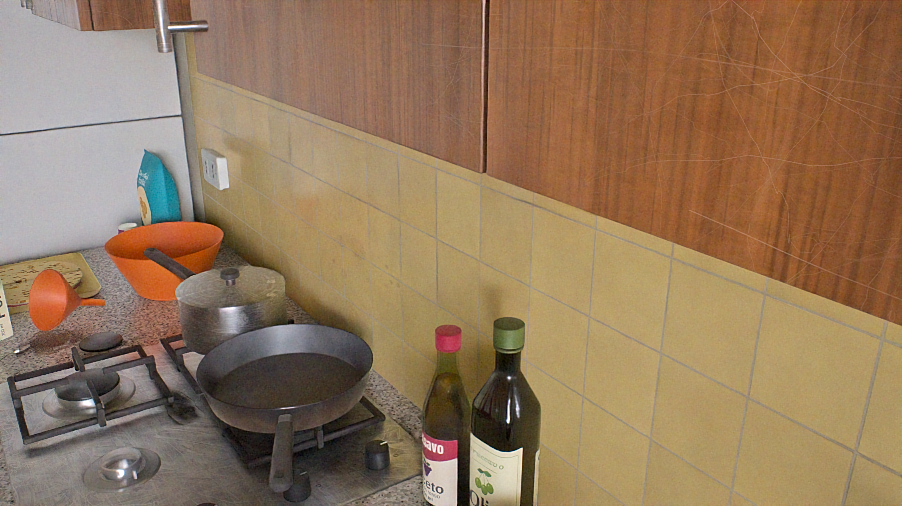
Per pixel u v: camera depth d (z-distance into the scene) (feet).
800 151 0.735
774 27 0.731
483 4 1.099
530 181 1.089
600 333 2.655
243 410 3.354
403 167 3.558
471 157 1.198
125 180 6.159
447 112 1.228
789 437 2.091
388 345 4.077
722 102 0.798
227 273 4.191
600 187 0.974
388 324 4.026
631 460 2.653
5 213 5.720
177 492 3.253
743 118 0.781
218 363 3.863
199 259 5.033
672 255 2.312
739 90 0.778
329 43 1.528
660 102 0.866
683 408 2.400
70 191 5.942
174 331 4.734
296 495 3.184
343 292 4.431
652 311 2.428
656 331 2.431
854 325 1.867
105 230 6.185
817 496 2.052
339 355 4.071
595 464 2.823
